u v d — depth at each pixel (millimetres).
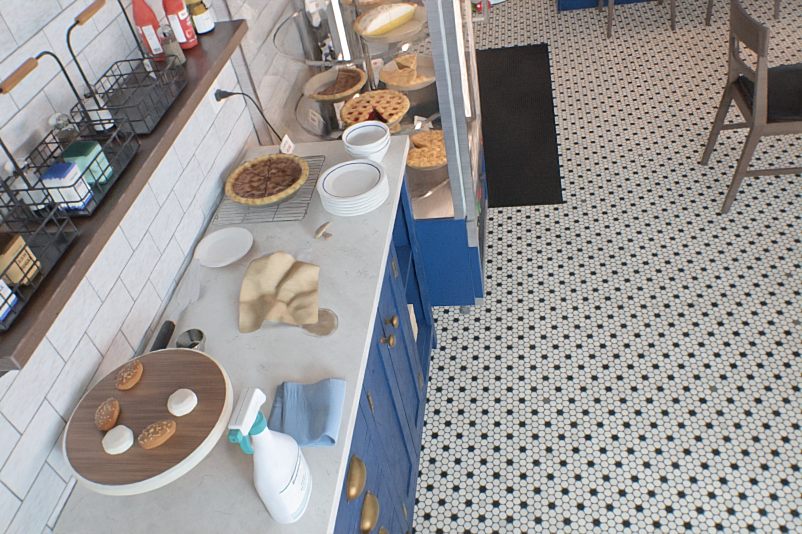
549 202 3060
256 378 1367
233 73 1999
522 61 4116
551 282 2691
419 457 2086
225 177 1919
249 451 983
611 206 2977
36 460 1158
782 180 2919
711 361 2290
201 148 1785
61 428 1222
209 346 1457
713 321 2415
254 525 1126
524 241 2900
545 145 3404
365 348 1383
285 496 1063
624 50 4019
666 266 2653
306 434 1235
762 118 2517
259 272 1539
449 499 2074
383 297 1680
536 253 2831
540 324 2538
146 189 1523
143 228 1505
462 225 2297
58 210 1071
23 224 1007
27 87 1172
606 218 2923
